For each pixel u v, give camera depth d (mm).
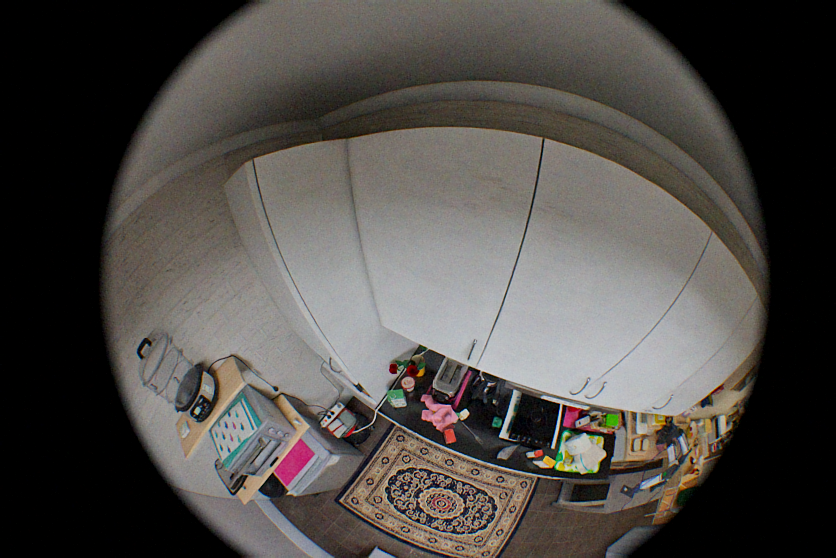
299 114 451
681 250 146
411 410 1008
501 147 253
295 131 576
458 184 327
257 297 714
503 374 610
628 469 641
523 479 1048
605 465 501
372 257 570
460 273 448
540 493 874
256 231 308
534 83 271
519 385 603
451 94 415
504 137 240
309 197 348
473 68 261
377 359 871
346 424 1134
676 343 205
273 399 839
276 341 866
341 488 940
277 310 848
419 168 340
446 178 330
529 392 592
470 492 1014
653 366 274
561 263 315
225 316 542
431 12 73
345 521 634
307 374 1147
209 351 443
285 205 301
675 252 157
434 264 469
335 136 704
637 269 227
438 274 482
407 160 340
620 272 253
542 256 328
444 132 276
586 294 316
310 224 378
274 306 825
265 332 787
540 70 195
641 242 202
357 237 538
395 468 1210
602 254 260
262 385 767
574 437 703
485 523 708
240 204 304
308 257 402
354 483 1013
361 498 894
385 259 546
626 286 256
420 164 334
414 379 1179
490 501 910
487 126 460
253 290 684
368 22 80
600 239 250
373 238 519
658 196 144
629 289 254
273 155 228
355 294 608
